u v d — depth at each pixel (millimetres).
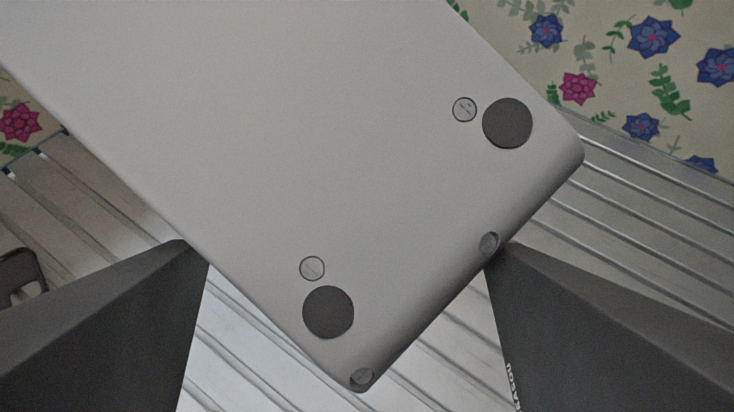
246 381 451
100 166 602
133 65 87
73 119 86
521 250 98
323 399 443
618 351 59
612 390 60
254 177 88
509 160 89
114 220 555
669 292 520
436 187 89
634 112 624
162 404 81
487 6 648
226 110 87
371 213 88
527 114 89
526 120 89
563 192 595
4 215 569
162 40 87
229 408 437
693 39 524
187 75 87
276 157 88
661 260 551
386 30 89
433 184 89
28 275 508
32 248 544
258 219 88
